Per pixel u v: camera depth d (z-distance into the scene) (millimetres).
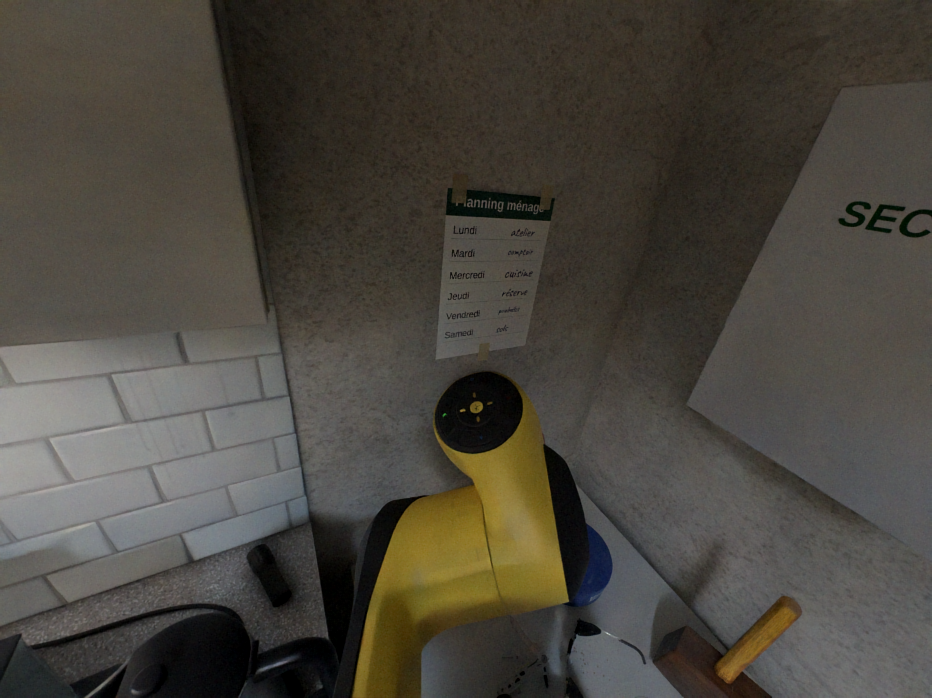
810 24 529
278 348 513
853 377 431
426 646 682
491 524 247
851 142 406
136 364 437
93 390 429
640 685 671
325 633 548
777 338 493
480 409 262
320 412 602
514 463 249
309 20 375
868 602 563
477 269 620
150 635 519
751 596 716
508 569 240
